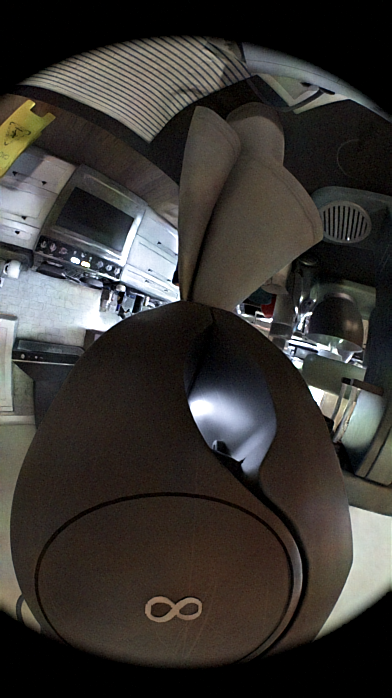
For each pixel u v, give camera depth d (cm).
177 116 9.6
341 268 31.8
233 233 7.6
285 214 6.3
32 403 146.3
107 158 73.4
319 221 6.0
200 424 8.7
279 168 5.4
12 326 97.7
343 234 19.1
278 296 47.1
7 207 50.9
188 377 7.2
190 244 8.3
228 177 7.6
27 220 66.4
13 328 98.7
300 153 10.5
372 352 17.8
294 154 11.1
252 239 7.3
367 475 9.7
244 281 8.2
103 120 9.2
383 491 7.3
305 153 10.0
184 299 10.0
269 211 6.5
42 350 121.1
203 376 8.0
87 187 84.2
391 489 6.6
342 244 21.9
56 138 40.3
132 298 213.8
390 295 12.3
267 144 5.7
